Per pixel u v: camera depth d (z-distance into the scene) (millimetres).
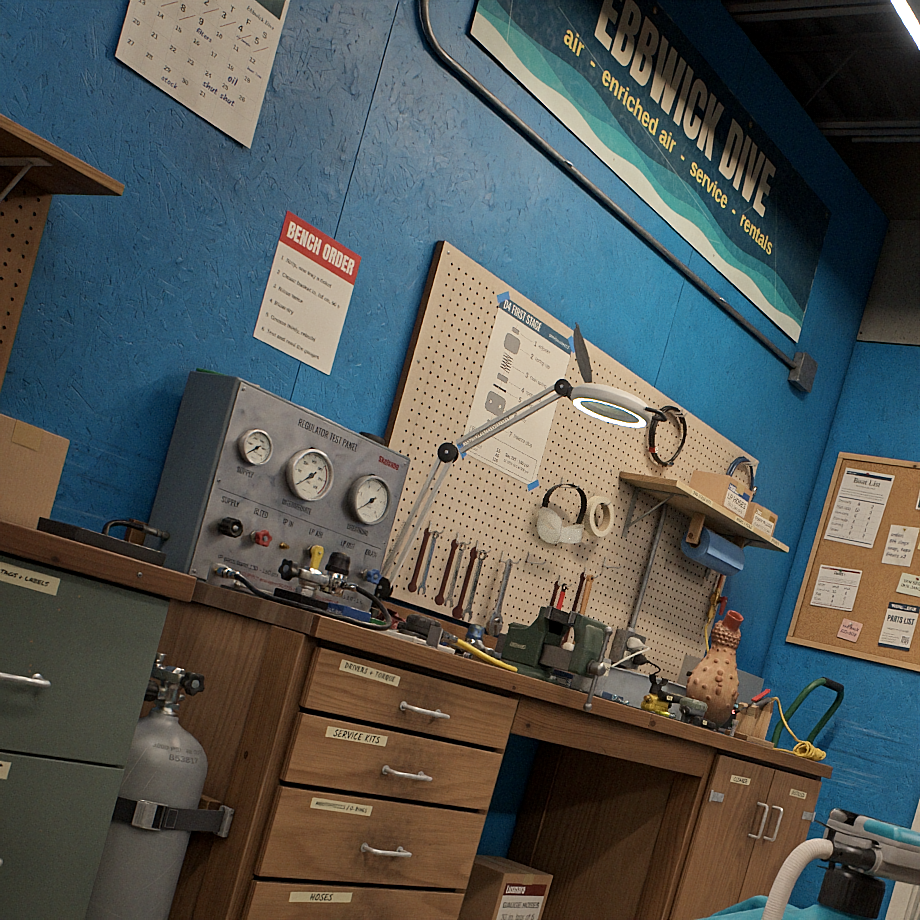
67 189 2186
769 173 4020
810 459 4667
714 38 3646
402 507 3083
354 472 2739
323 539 2715
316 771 2315
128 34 2300
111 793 1913
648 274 3662
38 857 1842
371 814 2455
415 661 2437
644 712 3112
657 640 4103
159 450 2556
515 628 2909
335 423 2672
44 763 1814
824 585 4653
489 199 3104
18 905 1835
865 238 4603
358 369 2909
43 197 2231
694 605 4228
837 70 4248
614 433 3670
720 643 3574
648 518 3903
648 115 3491
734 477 4237
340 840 2405
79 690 1830
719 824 3568
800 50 4321
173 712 2206
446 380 3098
